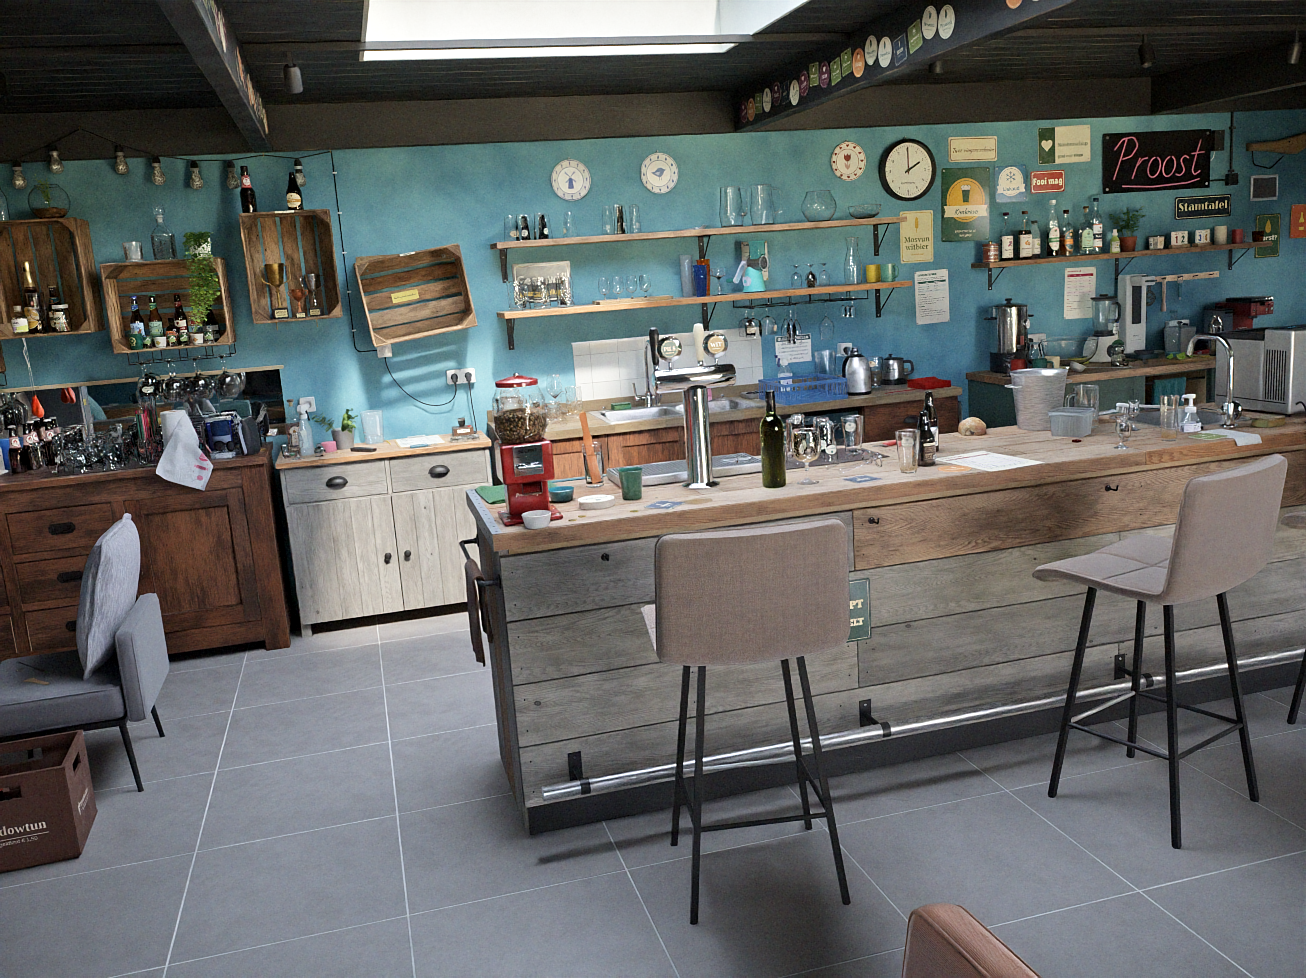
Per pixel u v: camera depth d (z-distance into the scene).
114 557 3.809
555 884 3.093
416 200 5.581
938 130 6.252
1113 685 3.636
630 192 5.856
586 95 5.664
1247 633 3.932
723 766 3.192
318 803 3.675
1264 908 2.759
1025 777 3.513
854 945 2.727
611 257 5.887
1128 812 3.258
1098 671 3.790
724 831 3.312
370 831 3.464
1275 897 2.801
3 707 3.682
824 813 2.883
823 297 6.240
